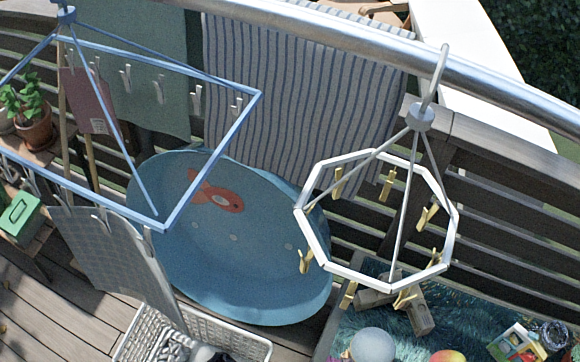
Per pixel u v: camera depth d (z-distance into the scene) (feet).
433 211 2.226
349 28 1.343
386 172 4.232
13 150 4.981
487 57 5.659
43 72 5.176
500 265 4.570
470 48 5.848
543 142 4.624
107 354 5.389
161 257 5.862
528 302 4.859
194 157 5.103
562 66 8.985
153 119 3.383
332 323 4.097
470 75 1.279
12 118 5.084
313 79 2.485
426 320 3.920
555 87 9.431
